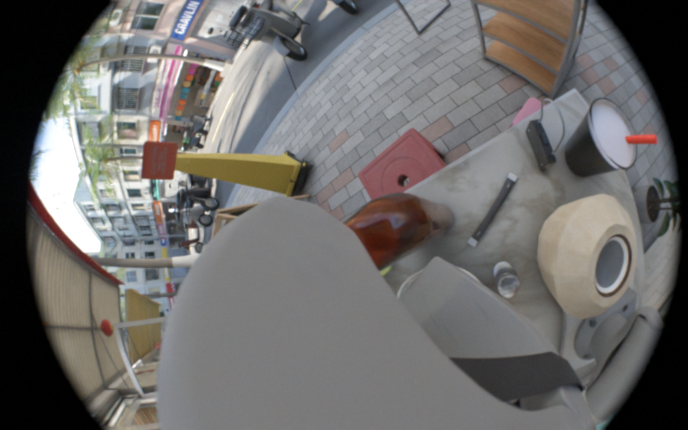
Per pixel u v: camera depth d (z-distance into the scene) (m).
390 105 1.056
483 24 0.556
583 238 0.071
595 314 0.053
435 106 0.884
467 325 0.051
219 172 1.028
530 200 0.167
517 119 0.488
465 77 0.745
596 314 0.052
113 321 0.877
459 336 0.051
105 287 0.891
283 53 1.347
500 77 0.618
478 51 0.651
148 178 0.683
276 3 1.141
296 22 1.394
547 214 0.152
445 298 0.063
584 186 0.111
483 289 0.051
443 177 0.240
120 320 1.109
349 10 1.039
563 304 0.085
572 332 0.097
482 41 0.515
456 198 0.230
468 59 0.705
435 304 0.066
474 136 0.777
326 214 0.053
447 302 0.061
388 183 0.610
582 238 0.072
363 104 1.180
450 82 0.806
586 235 0.068
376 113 1.122
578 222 0.079
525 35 0.301
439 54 0.806
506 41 0.390
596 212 0.063
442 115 0.867
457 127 0.826
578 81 0.283
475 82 0.717
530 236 0.168
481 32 0.455
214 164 0.975
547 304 0.143
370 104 1.146
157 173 0.726
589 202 0.072
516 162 0.175
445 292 0.064
